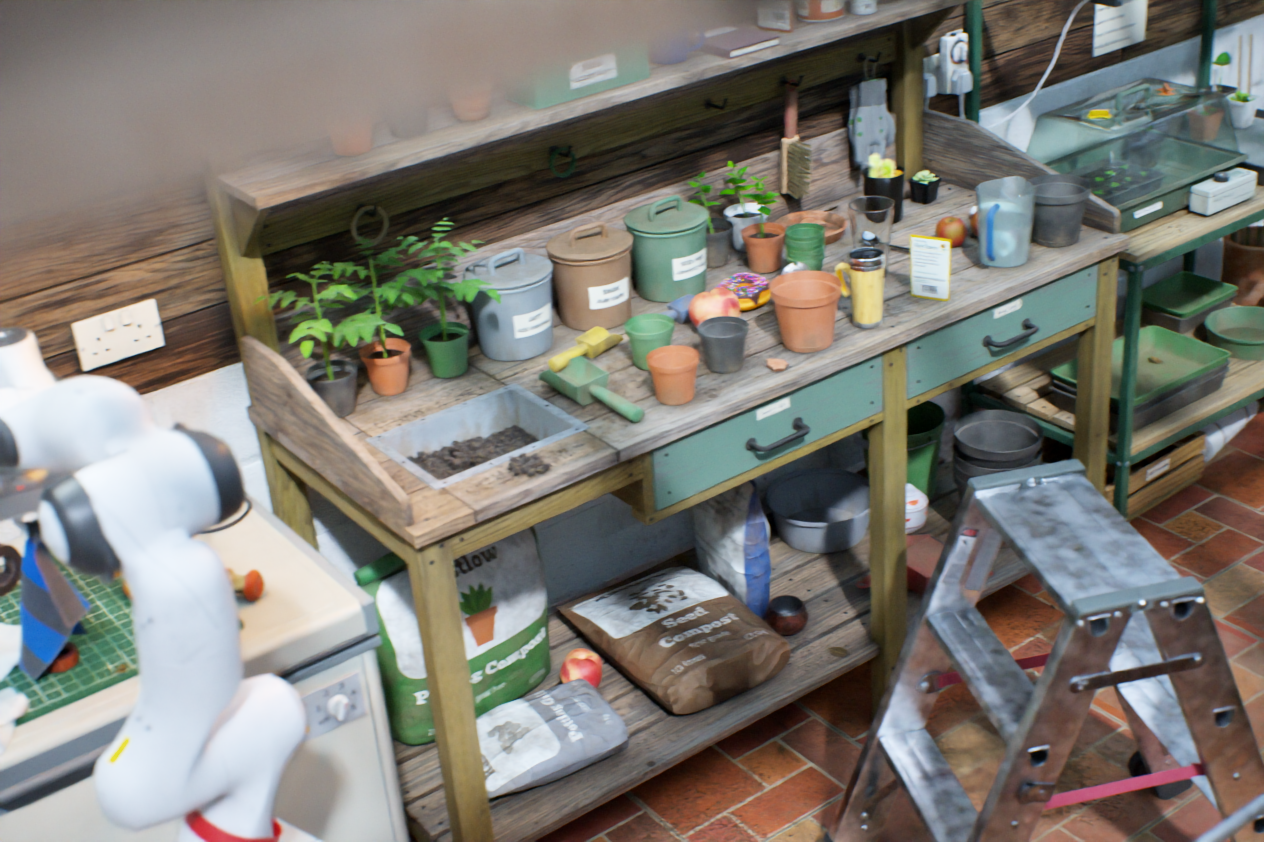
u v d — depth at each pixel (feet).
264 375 9.624
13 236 0.709
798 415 10.062
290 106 0.761
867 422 10.459
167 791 6.216
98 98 0.708
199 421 10.004
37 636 7.902
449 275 10.561
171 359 9.767
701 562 12.056
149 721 6.159
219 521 6.093
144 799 6.186
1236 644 12.163
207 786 6.329
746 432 9.850
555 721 10.449
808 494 12.965
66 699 7.867
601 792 10.277
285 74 0.754
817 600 11.914
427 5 0.784
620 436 9.359
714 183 11.586
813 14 0.927
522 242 10.805
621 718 10.905
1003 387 13.826
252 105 0.750
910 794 9.590
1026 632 12.498
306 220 9.837
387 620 10.364
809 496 12.970
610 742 10.396
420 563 8.760
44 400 6.267
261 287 9.724
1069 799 8.971
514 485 8.967
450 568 8.888
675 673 10.750
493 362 10.347
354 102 0.779
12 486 7.444
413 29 0.784
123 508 5.820
